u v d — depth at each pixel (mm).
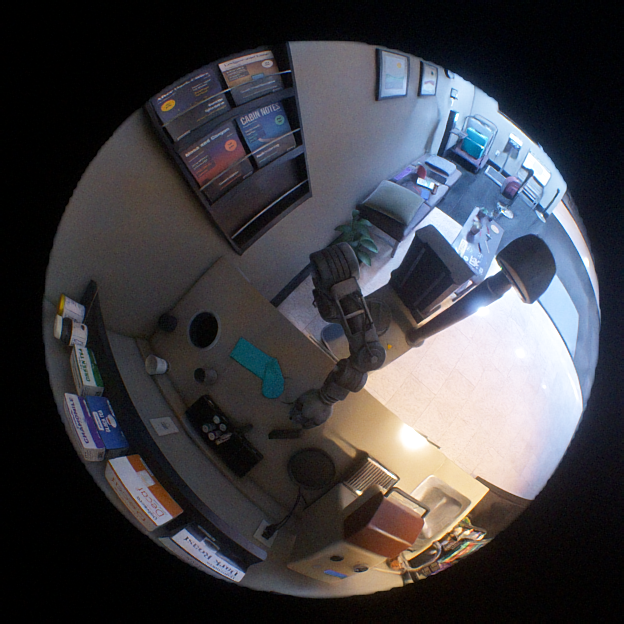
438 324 586
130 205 431
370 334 468
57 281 255
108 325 601
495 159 2208
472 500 548
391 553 258
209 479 522
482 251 1404
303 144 725
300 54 308
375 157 1313
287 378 785
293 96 486
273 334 837
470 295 408
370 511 341
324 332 1509
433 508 675
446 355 1636
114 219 405
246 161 632
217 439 666
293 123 630
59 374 203
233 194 686
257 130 564
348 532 310
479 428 1414
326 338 1497
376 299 824
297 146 720
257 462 647
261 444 717
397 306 888
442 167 1660
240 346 828
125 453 260
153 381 705
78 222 260
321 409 536
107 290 527
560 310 1601
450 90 943
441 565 274
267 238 1163
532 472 1065
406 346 838
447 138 1572
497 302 1726
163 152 395
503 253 211
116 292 573
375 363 472
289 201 1037
